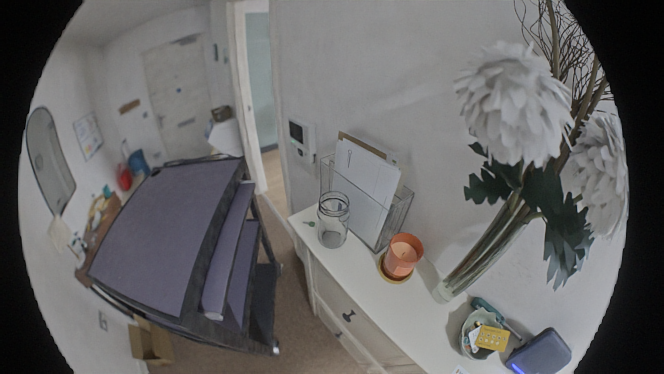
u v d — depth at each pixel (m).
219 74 1.938
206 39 1.782
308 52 0.505
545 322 0.128
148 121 1.877
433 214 0.386
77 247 0.430
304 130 0.661
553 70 0.058
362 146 0.432
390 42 0.294
